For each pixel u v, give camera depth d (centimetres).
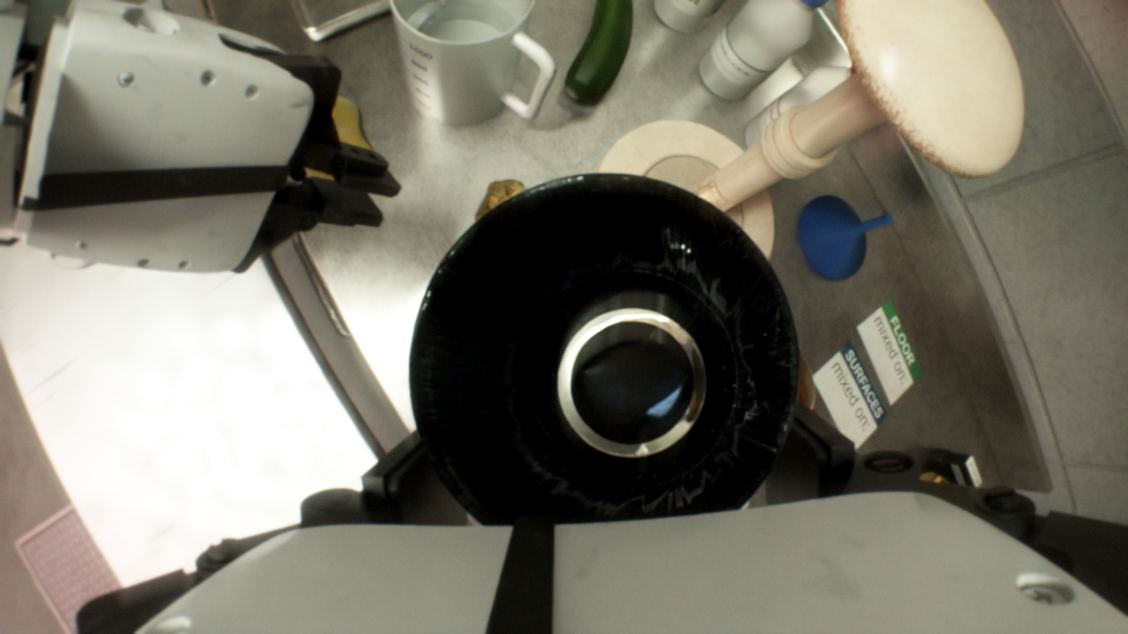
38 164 9.0
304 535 5.4
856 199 57.6
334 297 39.3
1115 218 34.6
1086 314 41.1
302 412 38.5
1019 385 52.0
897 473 7.5
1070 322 43.2
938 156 18.0
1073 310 42.4
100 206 12.1
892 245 58.4
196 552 32.9
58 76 9.0
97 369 32.5
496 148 45.6
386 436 116.8
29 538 77.2
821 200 54.5
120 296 34.3
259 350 38.2
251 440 36.6
